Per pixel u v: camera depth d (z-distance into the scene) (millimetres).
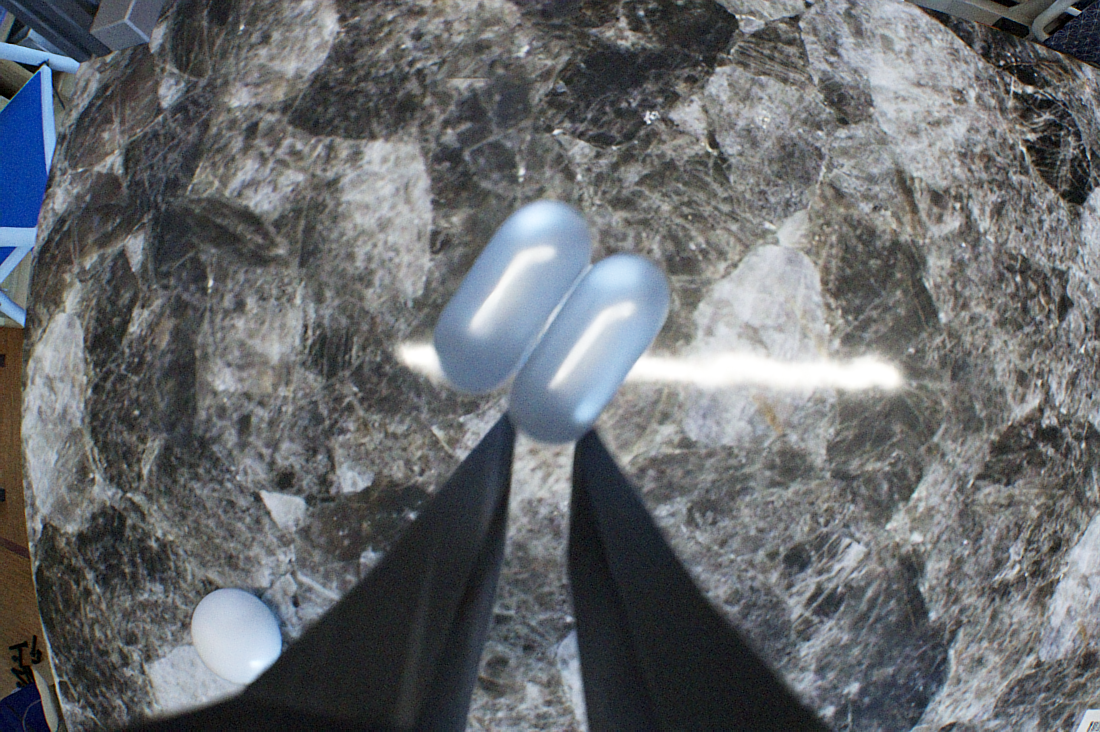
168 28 312
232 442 305
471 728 307
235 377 307
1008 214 346
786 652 322
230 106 314
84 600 288
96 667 285
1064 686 335
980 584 333
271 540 304
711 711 54
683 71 334
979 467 336
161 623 294
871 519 329
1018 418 340
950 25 351
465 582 64
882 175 340
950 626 330
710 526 323
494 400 318
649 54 333
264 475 306
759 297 331
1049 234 348
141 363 302
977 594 333
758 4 340
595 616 77
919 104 345
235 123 313
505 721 309
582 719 312
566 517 318
